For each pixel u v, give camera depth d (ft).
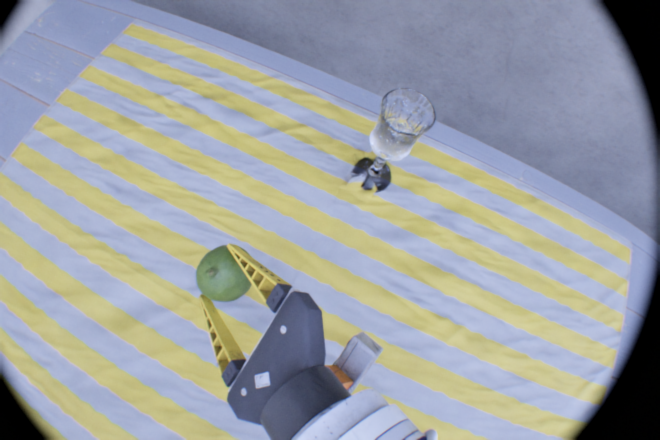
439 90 2.108
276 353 0.756
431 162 1.810
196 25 2.108
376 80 2.282
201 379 1.329
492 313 1.513
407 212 1.685
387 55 2.048
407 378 1.384
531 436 1.295
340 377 0.819
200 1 2.287
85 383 1.274
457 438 1.292
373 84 2.329
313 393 0.632
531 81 1.722
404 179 1.758
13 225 1.509
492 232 1.674
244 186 1.680
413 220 1.671
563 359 1.439
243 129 1.810
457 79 1.965
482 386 1.382
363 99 1.949
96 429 1.205
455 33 1.699
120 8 2.152
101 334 1.361
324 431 0.526
